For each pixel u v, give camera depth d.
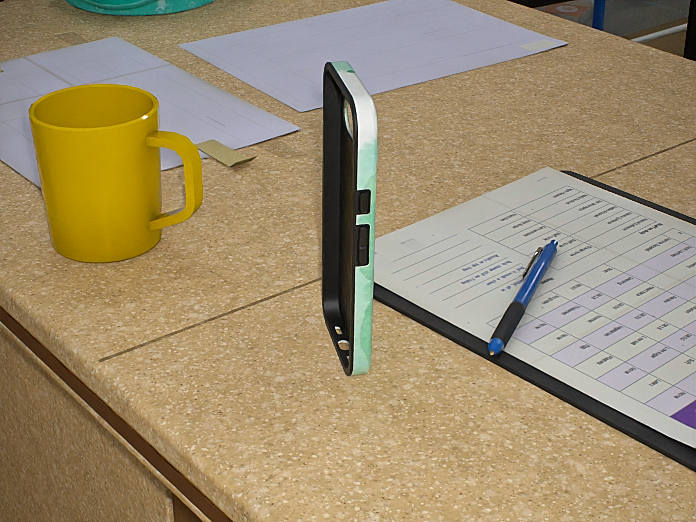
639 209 0.855
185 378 0.681
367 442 0.630
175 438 0.635
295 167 0.927
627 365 0.684
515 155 0.946
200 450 0.624
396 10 1.267
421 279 0.770
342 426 0.642
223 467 0.612
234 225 0.843
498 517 0.579
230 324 0.730
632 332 0.715
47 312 0.743
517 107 1.032
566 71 1.109
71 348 0.712
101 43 1.175
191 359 0.697
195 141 0.967
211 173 0.918
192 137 0.975
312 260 0.799
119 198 0.774
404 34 1.199
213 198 0.880
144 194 0.785
